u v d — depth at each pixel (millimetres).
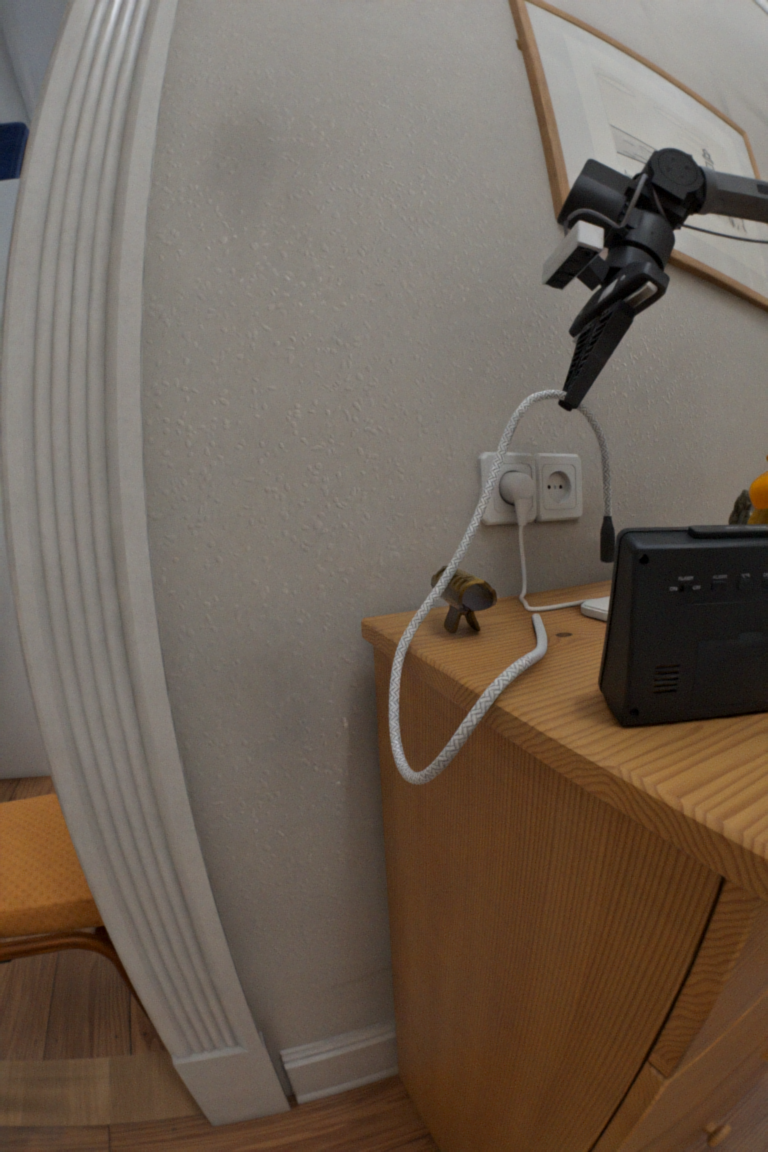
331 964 552
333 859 534
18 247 331
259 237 432
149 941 441
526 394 563
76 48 306
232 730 477
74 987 729
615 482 631
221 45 376
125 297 370
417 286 499
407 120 469
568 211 393
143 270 383
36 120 312
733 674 209
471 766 329
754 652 206
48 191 336
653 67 601
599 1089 188
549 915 248
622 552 225
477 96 498
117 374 377
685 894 160
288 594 485
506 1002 291
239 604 468
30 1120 400
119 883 427
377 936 573
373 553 513
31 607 377
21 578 372
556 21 517
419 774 292
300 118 426
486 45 493
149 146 352
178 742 456
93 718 407
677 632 211
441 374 520
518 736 255
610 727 225
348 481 495
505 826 292
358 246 470
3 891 523
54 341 361
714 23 725
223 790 479
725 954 137
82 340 372
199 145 394
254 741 486
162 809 433
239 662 473
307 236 449
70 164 338
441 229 502
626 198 373
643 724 223
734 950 134
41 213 336
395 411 505
